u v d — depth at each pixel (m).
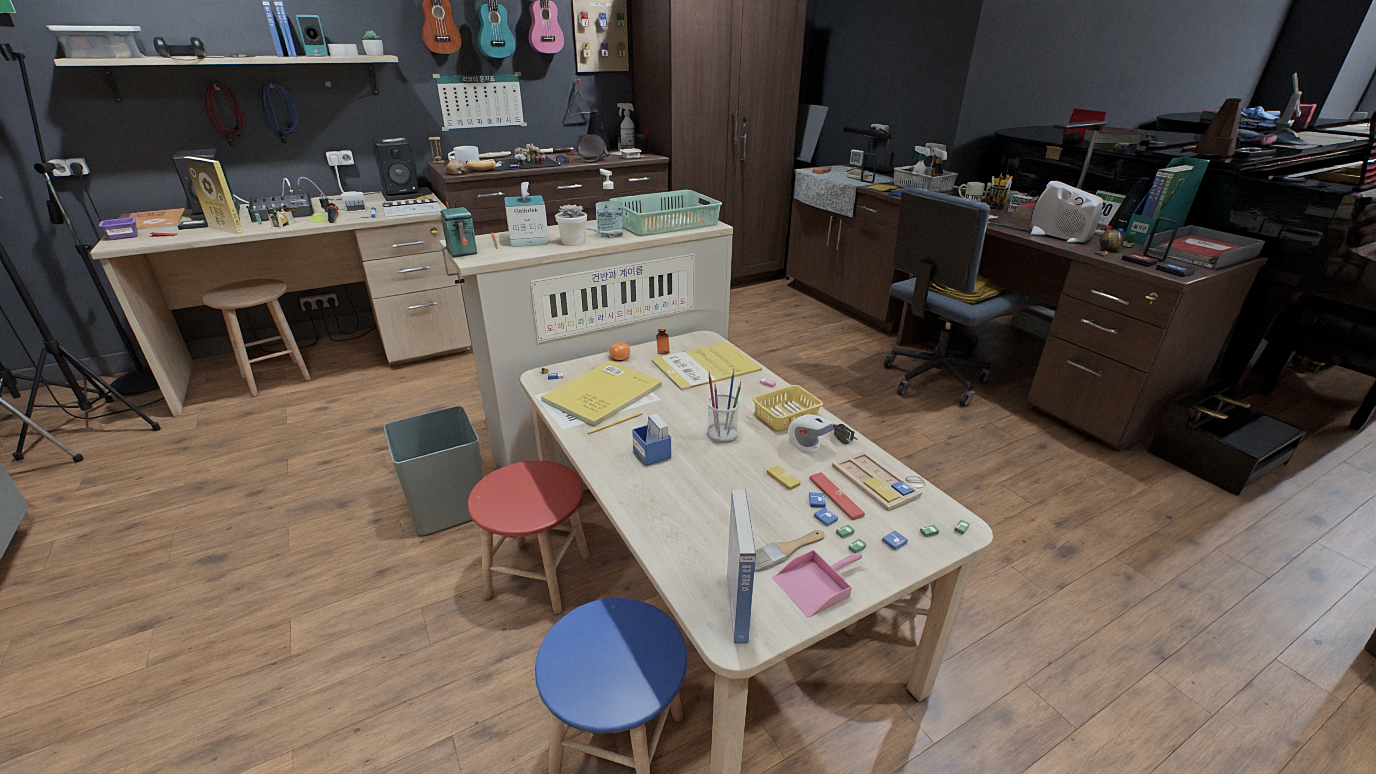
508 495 1.767
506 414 2.002
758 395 1.712
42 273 2.762
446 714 1.548
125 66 2.609
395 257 2.868
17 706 1.555
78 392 2.531
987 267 3.397
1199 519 2.197
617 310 2.033
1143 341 2.314
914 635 1.763
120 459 2.443
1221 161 2.506
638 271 2.009
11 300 2.750
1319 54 4.404
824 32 4.016
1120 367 2.407
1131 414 2.432
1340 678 1.657
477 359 2.122
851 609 1.142
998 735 1.514
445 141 3.320
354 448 2.521
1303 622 1.815
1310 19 4.401
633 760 1.307
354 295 3.429
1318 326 2.726
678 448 1.577
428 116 3.231
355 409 2.778
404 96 3.141
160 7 2.585
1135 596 1.893
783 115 3.725
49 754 1.454
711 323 2.254
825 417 1.710
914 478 1.476
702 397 1.798
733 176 3.730
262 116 2.900
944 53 3.318
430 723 1.527
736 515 1.050
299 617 1.798
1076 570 1.983
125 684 1.610
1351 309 2.694
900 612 1.833
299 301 3.309
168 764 1.437
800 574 1.212
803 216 3.845
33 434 2.586
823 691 1.611
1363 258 2.218
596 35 3.446
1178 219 2.552
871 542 1.293
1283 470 2.450
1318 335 2.744
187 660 1.672
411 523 2.143
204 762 1.441
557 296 1.907
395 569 1.960
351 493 2.278
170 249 2.434
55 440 2.365
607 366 1.920
